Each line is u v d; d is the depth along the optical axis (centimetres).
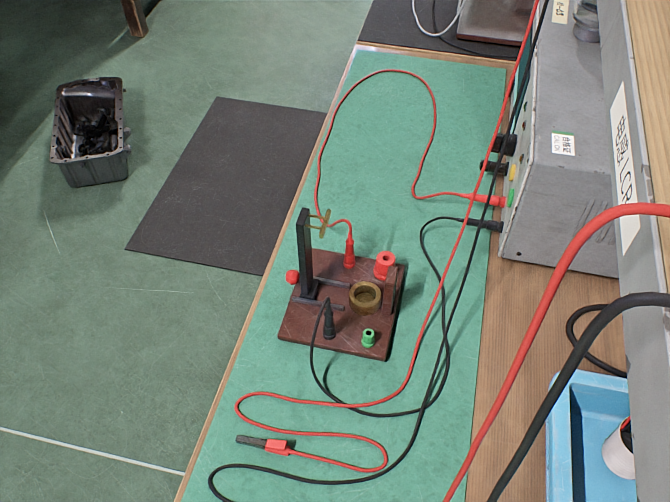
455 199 79.0
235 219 181.8
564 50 71.6
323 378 62.3
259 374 62.6
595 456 56.1
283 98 221.2
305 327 64.9
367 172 82.3
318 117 213.5
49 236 177.8
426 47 102.6
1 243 176.0
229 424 59.1
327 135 86.8
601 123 62.8
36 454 135.9
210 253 173.3
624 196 25.8
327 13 260.2
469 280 70.5
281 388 61.6
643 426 19.6
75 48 242.3
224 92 223.5
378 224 76.1
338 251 73.3
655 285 20.7
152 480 132.3
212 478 55.7
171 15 258.9
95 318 159.4
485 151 85.1
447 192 75.2
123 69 232.9
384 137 87.1
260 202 186.4
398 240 74.4
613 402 56.4
